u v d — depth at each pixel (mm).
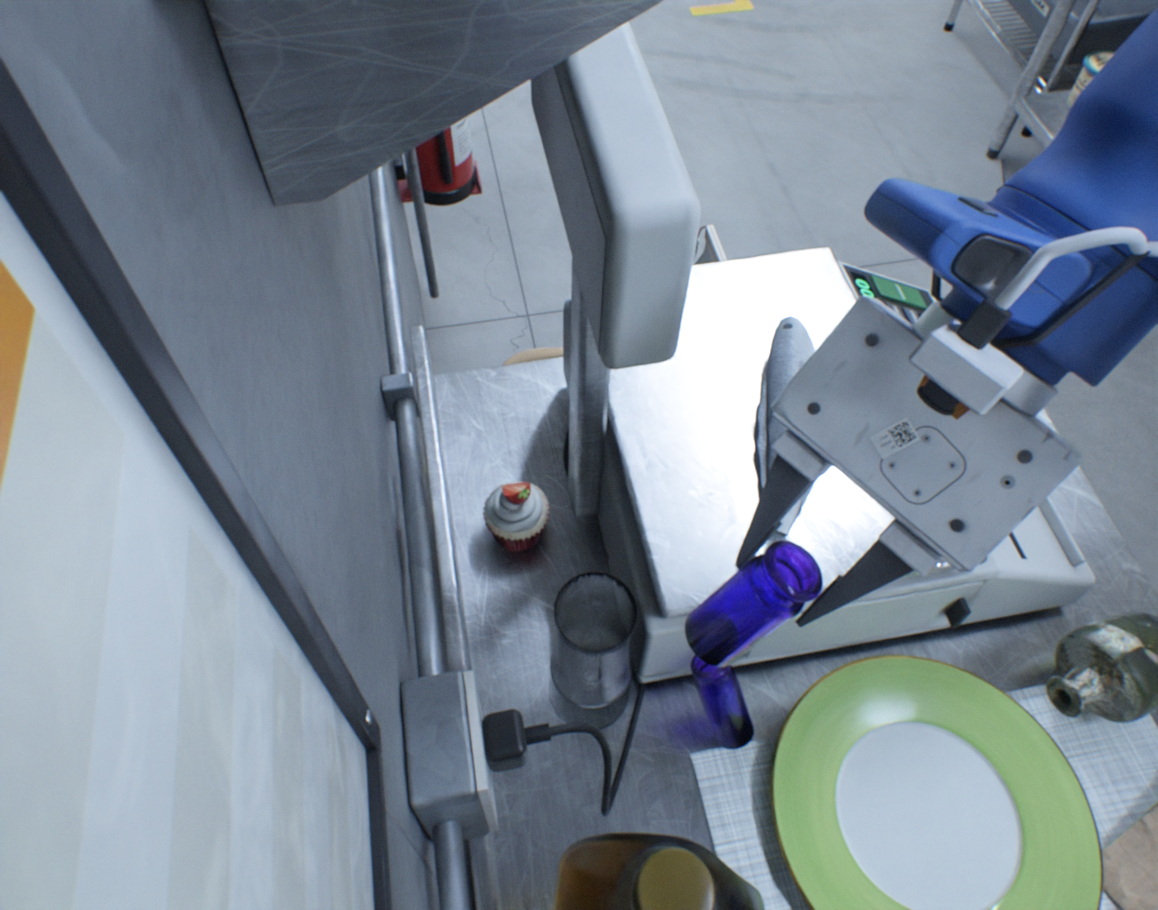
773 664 838
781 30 3016
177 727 161
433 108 341
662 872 479
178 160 236
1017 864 735
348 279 609
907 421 416
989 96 2821
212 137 278
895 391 418
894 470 421
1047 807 752
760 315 874
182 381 178
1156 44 350
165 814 150
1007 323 372
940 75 2881
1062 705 778
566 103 500
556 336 2251
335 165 353
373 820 345
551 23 322
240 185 308
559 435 983
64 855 116
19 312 126
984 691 803
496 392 1016
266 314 317
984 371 341
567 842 750
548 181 2581
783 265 913
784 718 810
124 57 204
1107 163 356
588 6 320
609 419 807
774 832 754
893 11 3086
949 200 369
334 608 361
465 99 340
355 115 337
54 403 132
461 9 312
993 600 802
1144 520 1967
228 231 280
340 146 346
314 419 381
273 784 218
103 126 184
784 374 791
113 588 143
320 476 374
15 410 120
